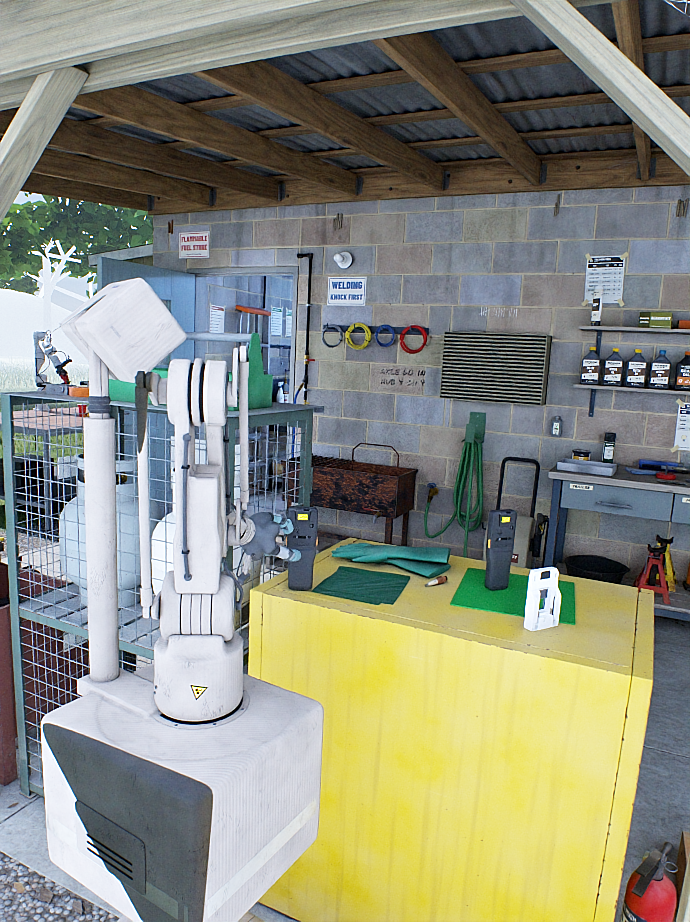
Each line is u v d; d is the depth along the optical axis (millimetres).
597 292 3750
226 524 1196
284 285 6785
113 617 1145
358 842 1508
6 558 4319
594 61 960
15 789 2075
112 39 1292
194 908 900
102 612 1129
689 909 1060
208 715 1051
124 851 960
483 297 4168
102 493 1096
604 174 3733
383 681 1422
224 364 976
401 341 4389
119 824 961
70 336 1098
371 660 1429
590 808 1258
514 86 2594
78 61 1368
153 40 1263
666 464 3747
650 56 2197
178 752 976
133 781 929
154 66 1408
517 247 4036
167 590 1040
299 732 1075
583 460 3746
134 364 1029
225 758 964
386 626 1402
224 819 927
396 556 1750
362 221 4453
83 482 2004
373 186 4346
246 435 1109
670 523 3865
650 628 1421
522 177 3931
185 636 1044
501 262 4090
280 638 1527
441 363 4346
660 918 1393
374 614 1434
